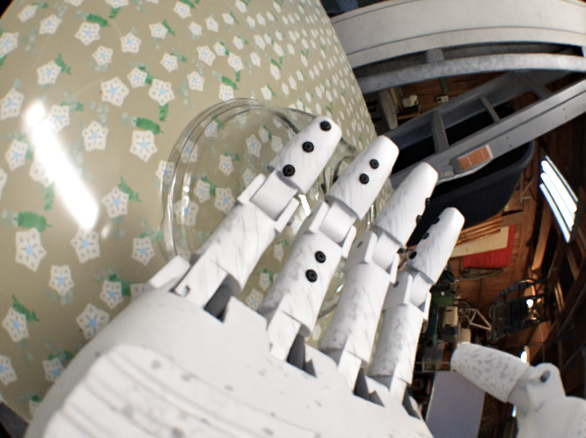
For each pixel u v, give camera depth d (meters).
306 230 0.075
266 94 0.251
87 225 0.107
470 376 0.059
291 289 0.062
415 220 0.089
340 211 0.082
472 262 4.747
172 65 0.155
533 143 0.643
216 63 0.193
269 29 0.264
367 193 0.082
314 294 0.064
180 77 0.162
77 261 0.100
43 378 0.063
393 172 1.539
